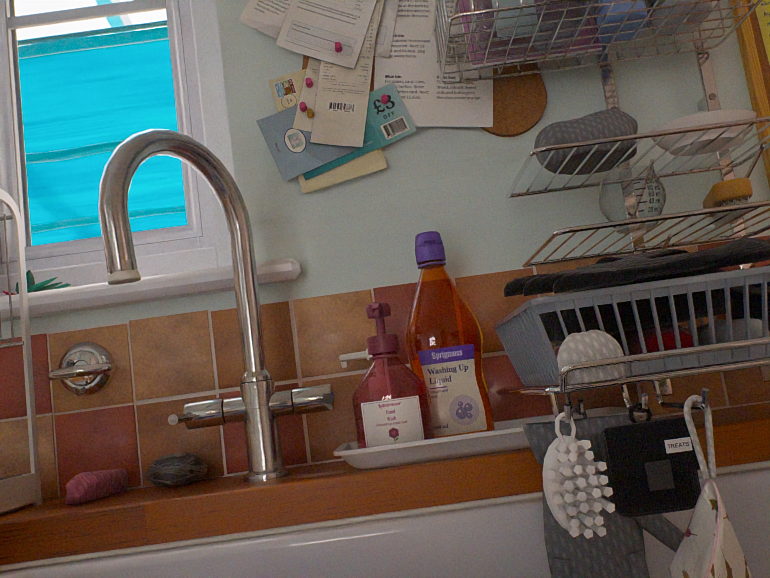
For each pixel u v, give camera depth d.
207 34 1.037
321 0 0.940
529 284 0.611
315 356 0.892
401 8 0.946
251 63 0.951
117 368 0.893
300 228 0.921
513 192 0.923
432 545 0.660
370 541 0.661
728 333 0.613
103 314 0.910
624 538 0.594
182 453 0.841
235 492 0.699
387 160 0.931
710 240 0.878
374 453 0.714
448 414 0.783
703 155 0.925
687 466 0.518
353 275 0.912
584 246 0.912
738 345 0.556
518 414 0.878
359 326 0.895
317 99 0.928
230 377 0.889
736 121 0.721
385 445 0.709
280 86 0.934
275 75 0.948
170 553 0.667
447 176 0.927
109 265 0.659
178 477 0.807
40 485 0.840
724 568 0.450
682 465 0.518
